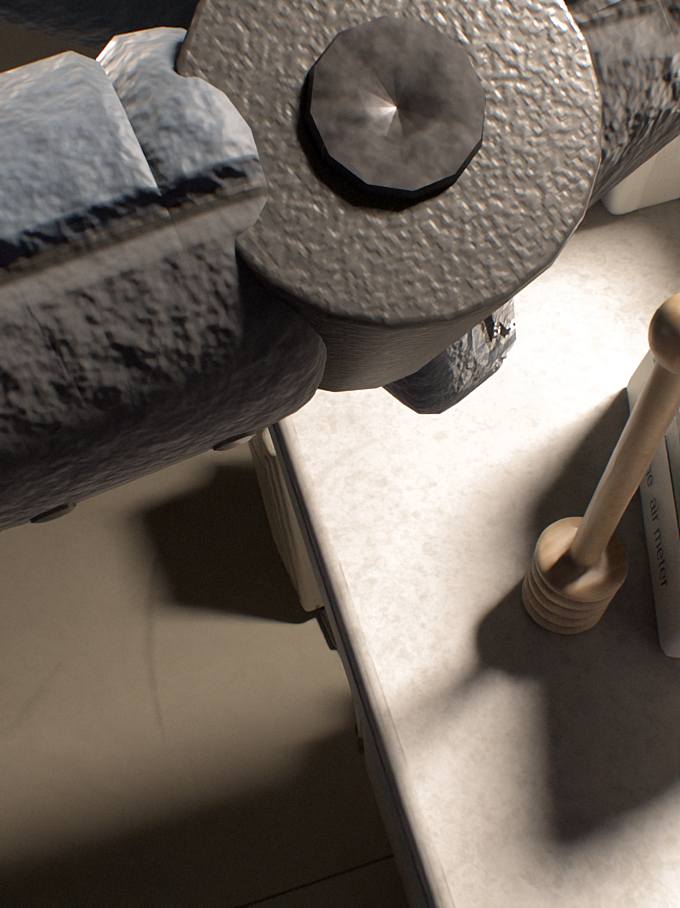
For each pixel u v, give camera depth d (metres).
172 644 1.094
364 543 0.229
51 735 1.048
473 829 0.195
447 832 0.195
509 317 0.087
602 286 0.266
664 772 0.198
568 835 0.193
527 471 0.237
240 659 1.081
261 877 0.961
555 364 0.253
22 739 1.048
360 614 0.220
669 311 0.125
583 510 0.230
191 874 0.967
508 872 0.190
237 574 1.135
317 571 0.240
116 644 1.098
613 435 0.241
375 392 0.252
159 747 1.035
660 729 0.203
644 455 0.152
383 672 0.213
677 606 0.202
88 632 1.108
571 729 0.204
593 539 0.182
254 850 0.975
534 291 0.266
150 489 1.202
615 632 0.214
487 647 0.214
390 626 0.218
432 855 0.193
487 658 0.213
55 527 1.182
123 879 0.968
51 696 1.071
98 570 1.148
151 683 1.072
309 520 0.236
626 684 0.208
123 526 1.177
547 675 0.210
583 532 0.183
